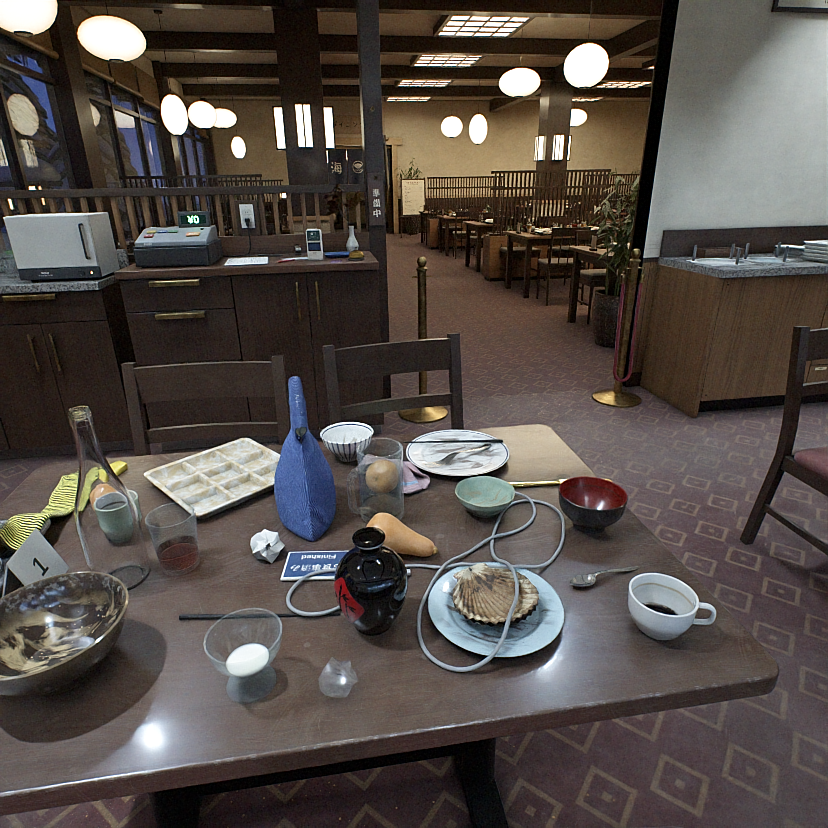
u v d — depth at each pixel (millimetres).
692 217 3383
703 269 3049
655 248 3421
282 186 2970
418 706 650
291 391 898
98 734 623
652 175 3276
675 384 3374
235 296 2642
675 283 3301
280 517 998
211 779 598
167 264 2597
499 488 1058
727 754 1340
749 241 3475
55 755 601
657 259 3449
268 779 1161
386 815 1223
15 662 691
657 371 3551
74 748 608
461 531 976
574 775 1299
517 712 640
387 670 699
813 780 1278
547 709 643
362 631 747
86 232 2527
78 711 651
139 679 692
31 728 632
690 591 742
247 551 933
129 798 1267
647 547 925
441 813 1225
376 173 2996
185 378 1580
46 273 2565
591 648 726
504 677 686
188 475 1179
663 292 3425
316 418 2939
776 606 1801
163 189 2888
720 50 3050
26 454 2909
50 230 2502
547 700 654
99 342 2673
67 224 2504
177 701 662
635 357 3683
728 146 3254
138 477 1181
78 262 2569
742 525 2227
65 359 2679
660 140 3182
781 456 1906
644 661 705
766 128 3249
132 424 1575
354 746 612
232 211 2991
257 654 678
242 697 665
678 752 1347
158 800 1100
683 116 3152
